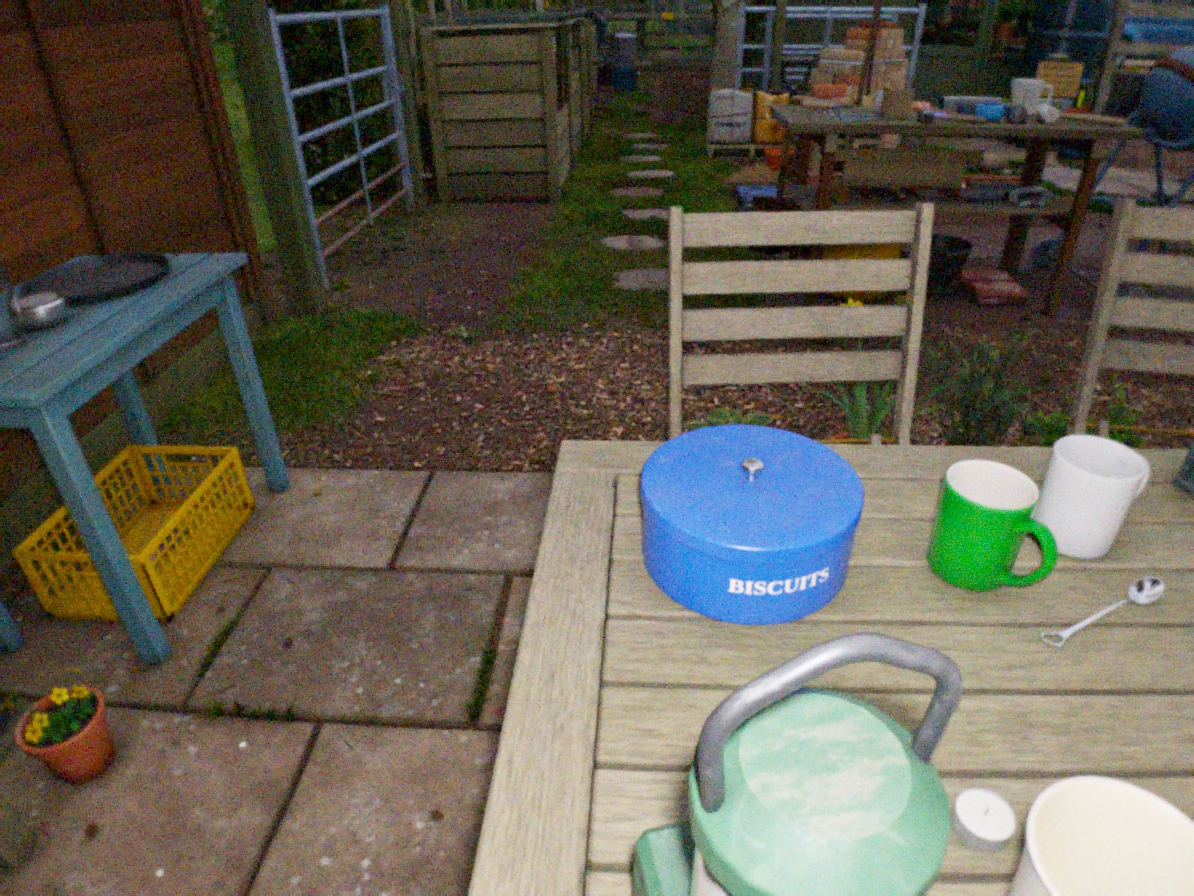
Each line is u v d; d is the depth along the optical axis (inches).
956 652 23.81
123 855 47.29
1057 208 119.23
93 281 65.79
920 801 9.72
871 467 33.23
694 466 27.23
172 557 66.41
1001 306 128.83
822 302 131.39
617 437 92.37
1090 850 14.67
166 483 84.82
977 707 21.92
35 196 75.47
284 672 61.04
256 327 121.78
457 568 71.99
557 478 32.98
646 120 325.38
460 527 77.52
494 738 55.25
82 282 65.67
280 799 51.09
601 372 108.93
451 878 46.17
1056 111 110.42
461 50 180.48
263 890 45.41
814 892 9.03
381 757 53.90
